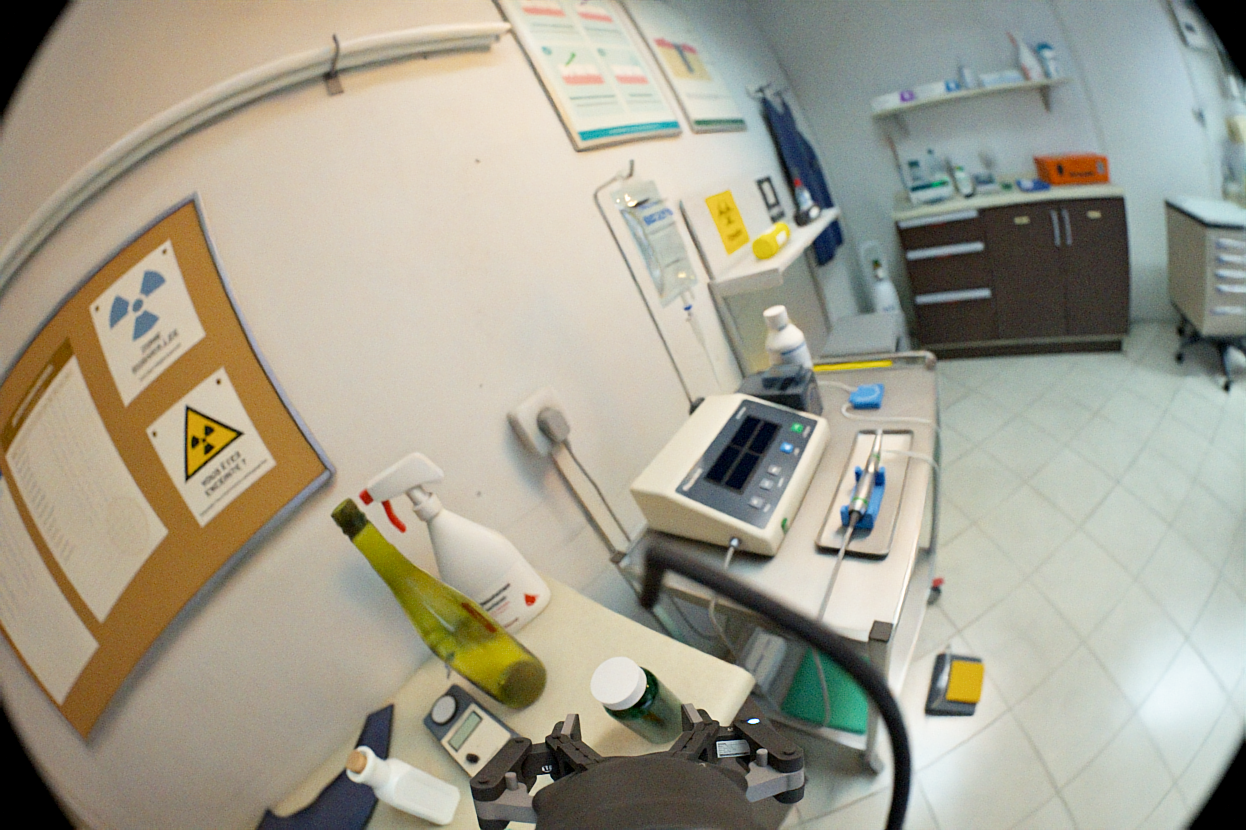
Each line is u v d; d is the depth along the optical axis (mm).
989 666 633
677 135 929
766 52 1541
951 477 1222
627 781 81
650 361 832
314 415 409
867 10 1142
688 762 95
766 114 1382
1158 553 397
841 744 566
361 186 433
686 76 959
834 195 1957
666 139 896
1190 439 440
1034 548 789
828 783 630
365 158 430
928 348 1800
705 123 1006
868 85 1451
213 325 299
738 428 608
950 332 1651
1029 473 993
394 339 486
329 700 368
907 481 455
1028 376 1326
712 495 518
